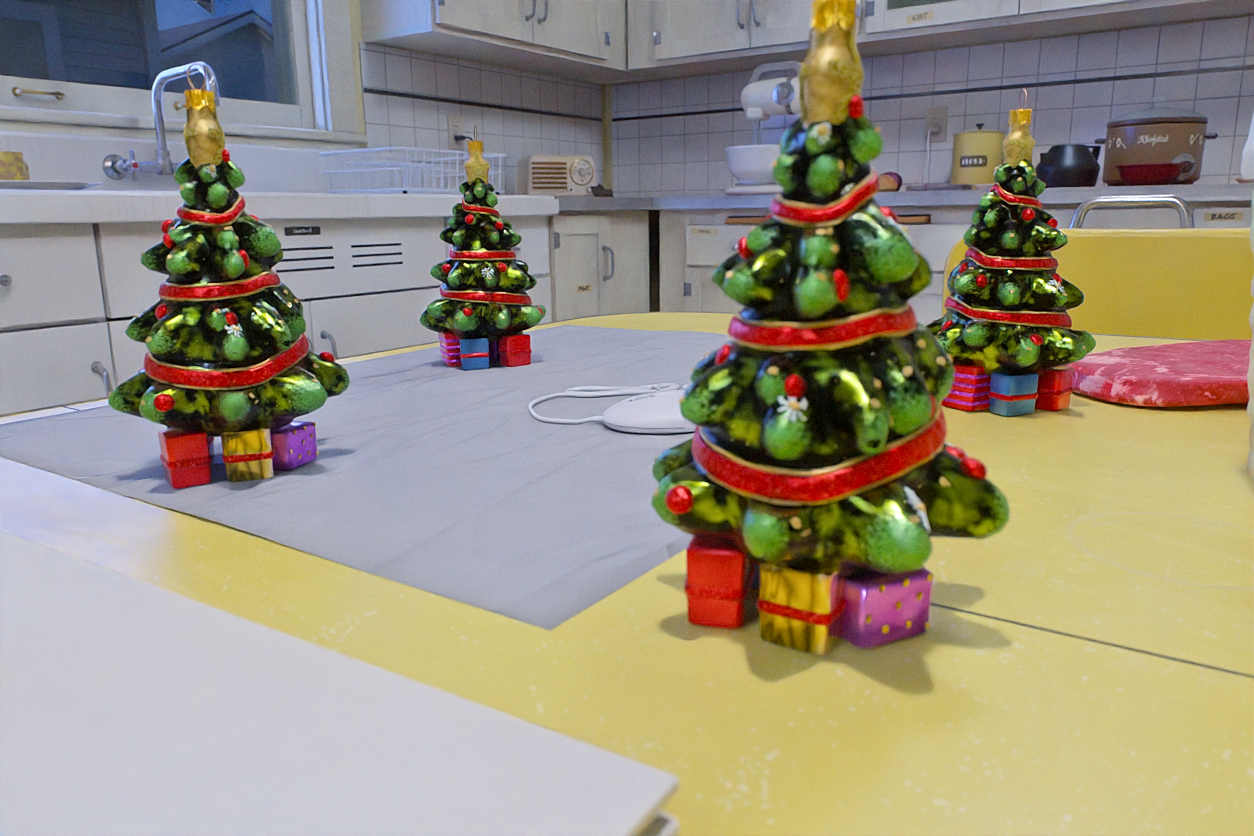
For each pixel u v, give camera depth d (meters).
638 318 0.919
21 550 0.239
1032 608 0.244
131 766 0.144
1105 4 2.462
